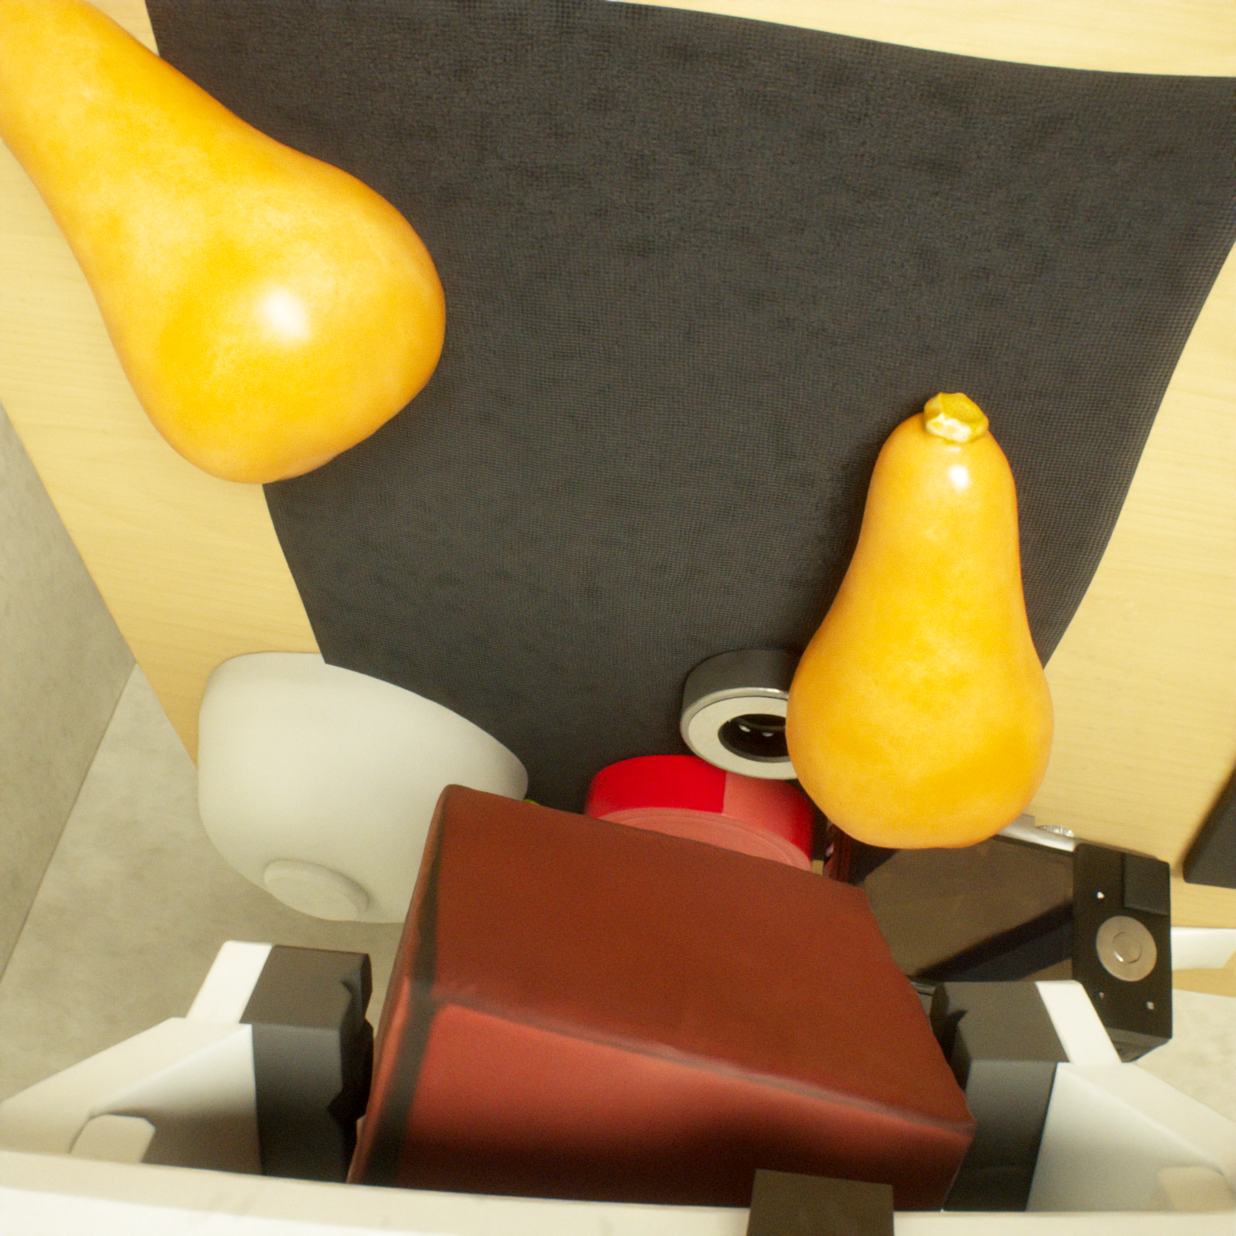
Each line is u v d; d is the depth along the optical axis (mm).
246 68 286
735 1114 117
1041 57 247
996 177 270
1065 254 281
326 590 441
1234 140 249
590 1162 118
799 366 323
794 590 391
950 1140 119
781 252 298
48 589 584
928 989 416
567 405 351
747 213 291
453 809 154
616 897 144
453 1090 116
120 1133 110
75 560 603
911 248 289
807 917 153
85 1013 571
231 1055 127
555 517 388
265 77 287
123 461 411
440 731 469
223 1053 126
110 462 413
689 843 165
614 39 264
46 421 403
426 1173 118
